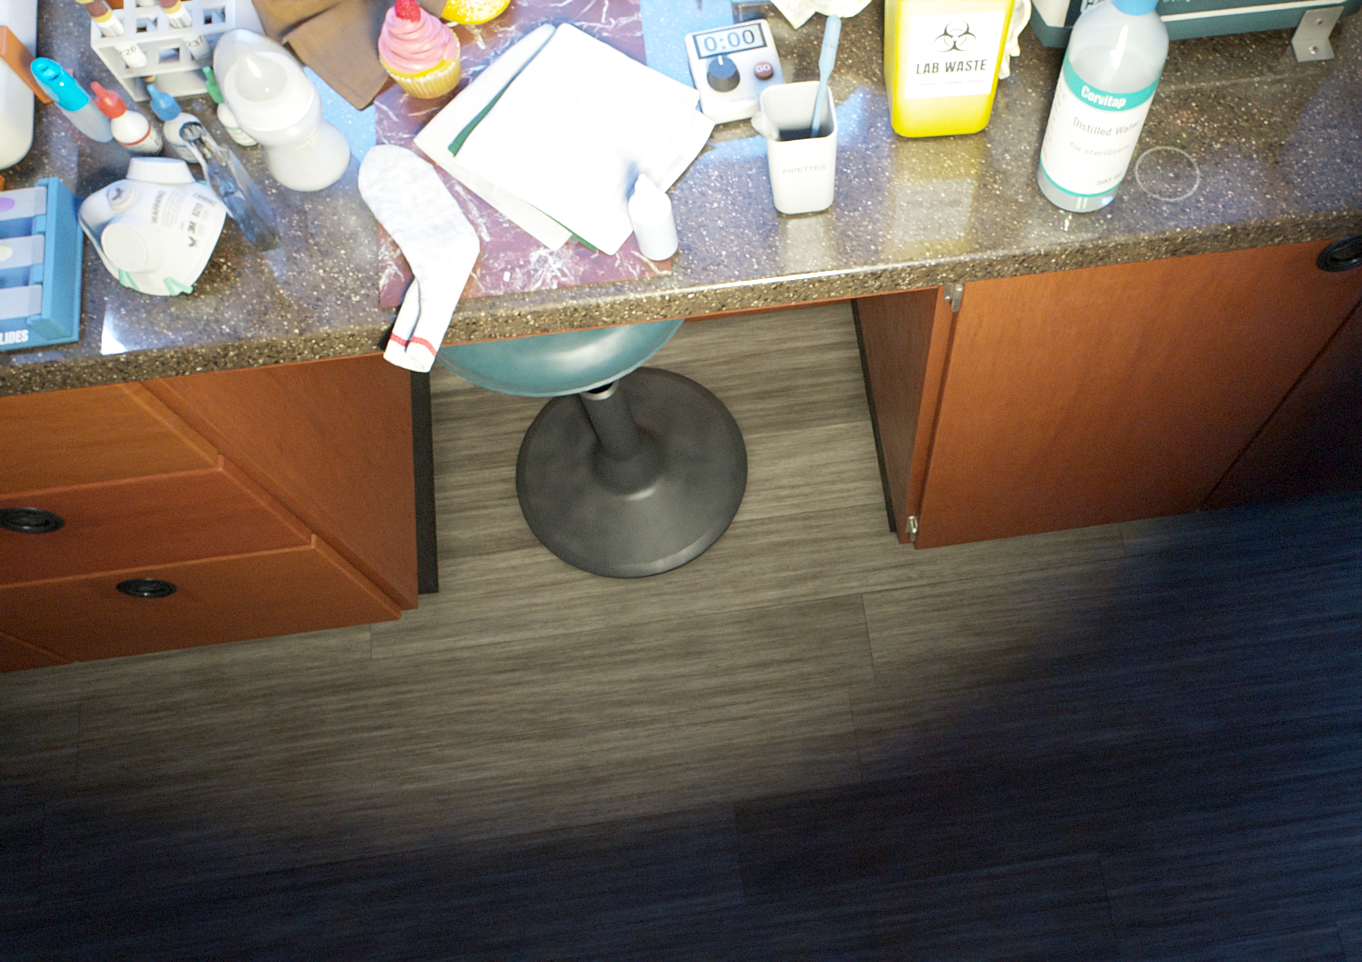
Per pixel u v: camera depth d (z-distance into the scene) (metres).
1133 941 1.652
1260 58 1.021
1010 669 1.775
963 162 0.980
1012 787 1.718
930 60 0.898
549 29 0.992
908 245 0.954
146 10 0.936
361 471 1.522
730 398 1.910
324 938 1.633
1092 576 1.825
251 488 1.230
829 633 1.787
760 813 1.699
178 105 0.926
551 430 1.858
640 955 1.634
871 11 1.029
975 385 1.239
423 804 1.694
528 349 1.230
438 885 1.659
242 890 1.651
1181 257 1.061
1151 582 1.824
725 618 1.792
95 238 0.917
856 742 1.735
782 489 1.861
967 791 1.715
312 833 1.678
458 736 1.726
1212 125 0.997
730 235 0.953
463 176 0.959
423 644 1.770
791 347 1.942
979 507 1.578
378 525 1.559
